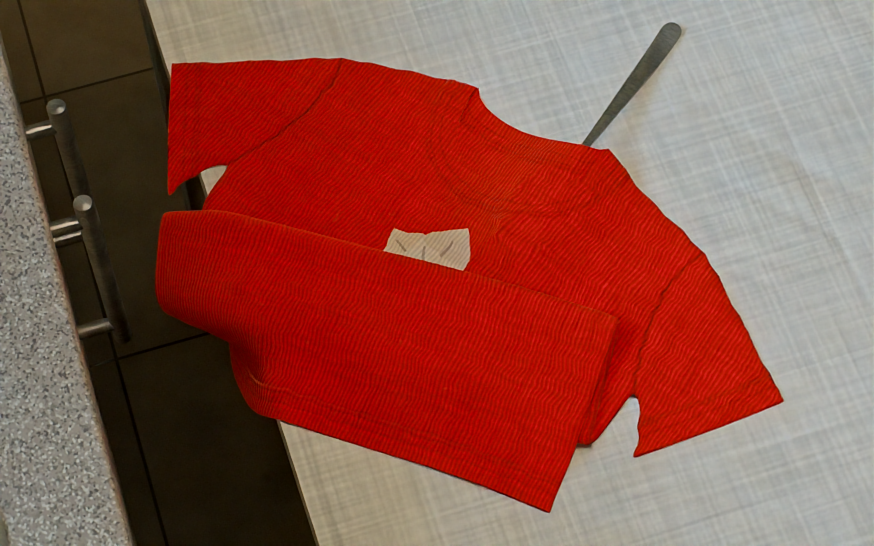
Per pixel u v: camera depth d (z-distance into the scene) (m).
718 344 1.266
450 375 1.245
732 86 1.356
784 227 1.307
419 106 1.350
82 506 1.024
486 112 1.348
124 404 2.069
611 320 1.259
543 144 1.324
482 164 1.329
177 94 1.358
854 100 1.349
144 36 2.273
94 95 2.239
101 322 1.488
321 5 1.392
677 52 1.369
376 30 1.382
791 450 1.237
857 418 1.245
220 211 1.305
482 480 1.228
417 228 1.308
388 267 1.280
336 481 1.233
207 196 1.322
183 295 1.300
